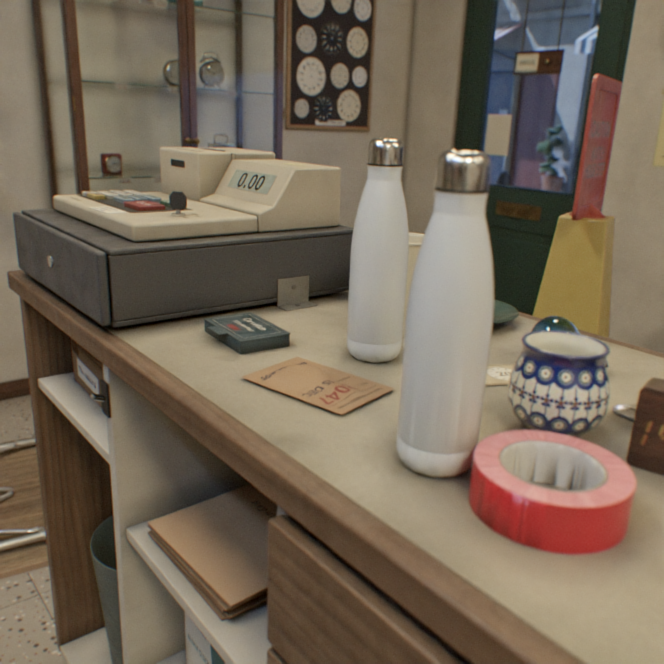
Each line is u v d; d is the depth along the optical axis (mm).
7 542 1854
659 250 2843
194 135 2686
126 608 1027
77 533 1398
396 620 465
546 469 557
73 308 1004
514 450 547
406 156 3916
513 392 636
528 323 1017
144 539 962
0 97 2569
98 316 888
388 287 786
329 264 1092
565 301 1333
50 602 1712
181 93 2608
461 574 443
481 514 502
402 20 3660
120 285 880
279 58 2830
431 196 3813
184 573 889
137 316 907
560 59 3090
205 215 1000
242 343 830
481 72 3433
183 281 936
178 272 927
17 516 2033
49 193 2769
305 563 538
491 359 853
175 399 709
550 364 605
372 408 694
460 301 507
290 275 1048
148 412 959
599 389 606
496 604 419
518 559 461
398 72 3739
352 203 3784
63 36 2342
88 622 1473
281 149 2954
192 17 2556
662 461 578
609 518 466
